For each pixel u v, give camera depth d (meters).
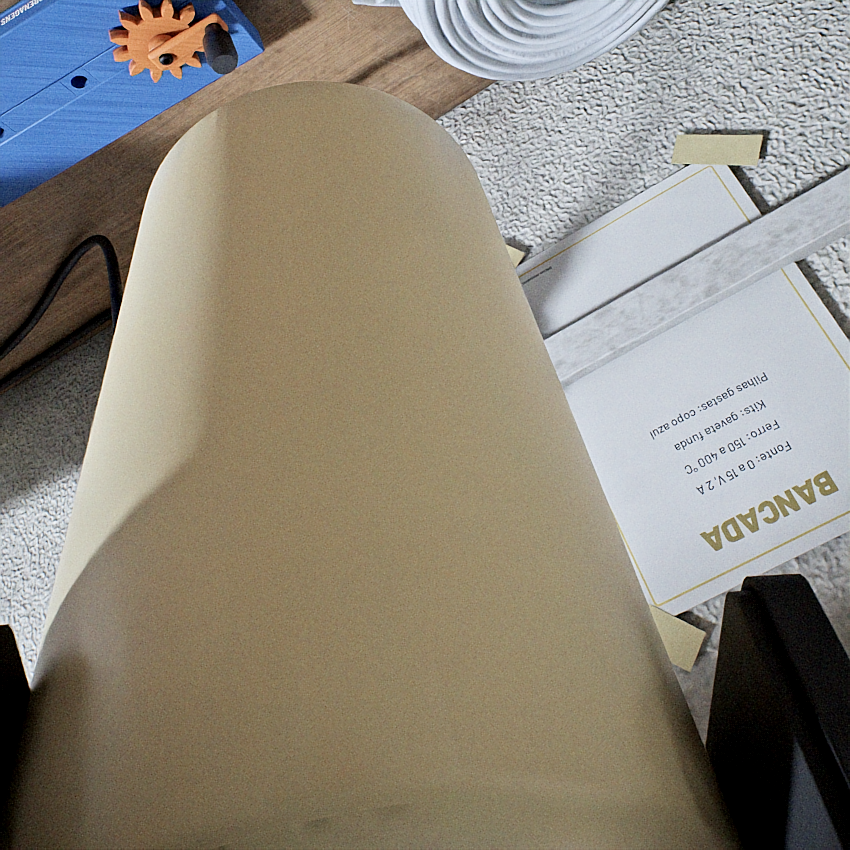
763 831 0.085
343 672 0.074
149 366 0.121
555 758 0.072
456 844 0.067
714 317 0.489
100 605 0.090
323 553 0.085
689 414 0.474
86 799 0.073
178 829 0.067
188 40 0.461
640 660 0.089
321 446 0.096
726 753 0.096
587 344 0.501
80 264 0.618
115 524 0.099
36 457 0.663
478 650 0.078
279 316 0.117
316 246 0.131
